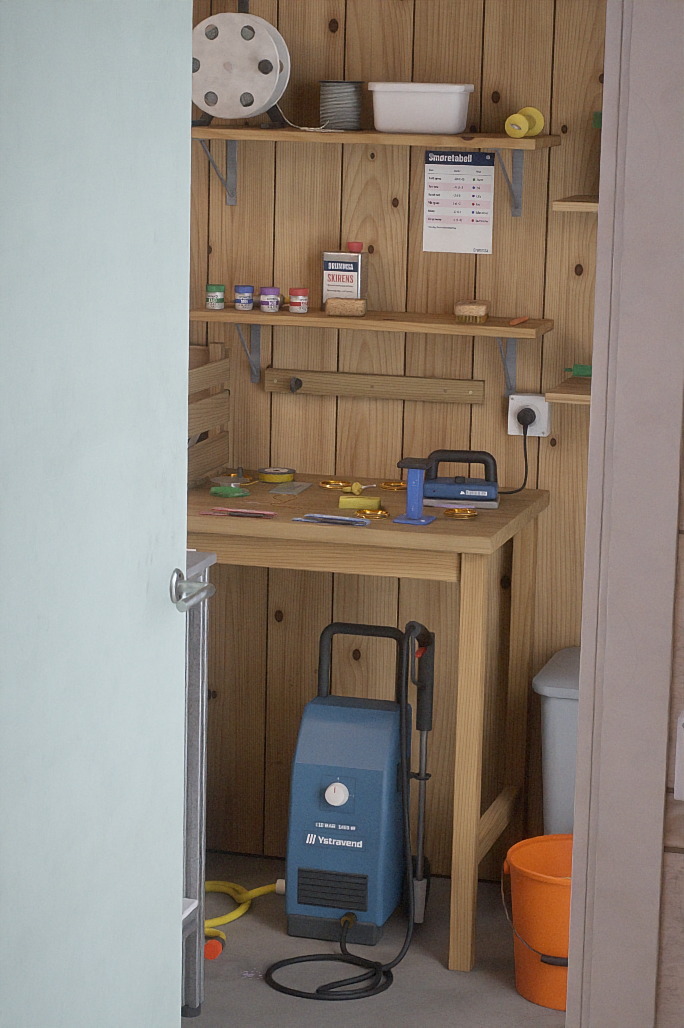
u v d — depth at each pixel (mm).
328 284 5362
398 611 5527
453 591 5481
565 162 5258
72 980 3474
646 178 2414
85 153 3305
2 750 3178
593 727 2533
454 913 5016
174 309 3683
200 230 5497
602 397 2472
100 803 3531
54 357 3252
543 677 5095
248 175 5447
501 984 4968
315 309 5408
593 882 2559
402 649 4964
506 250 5322
